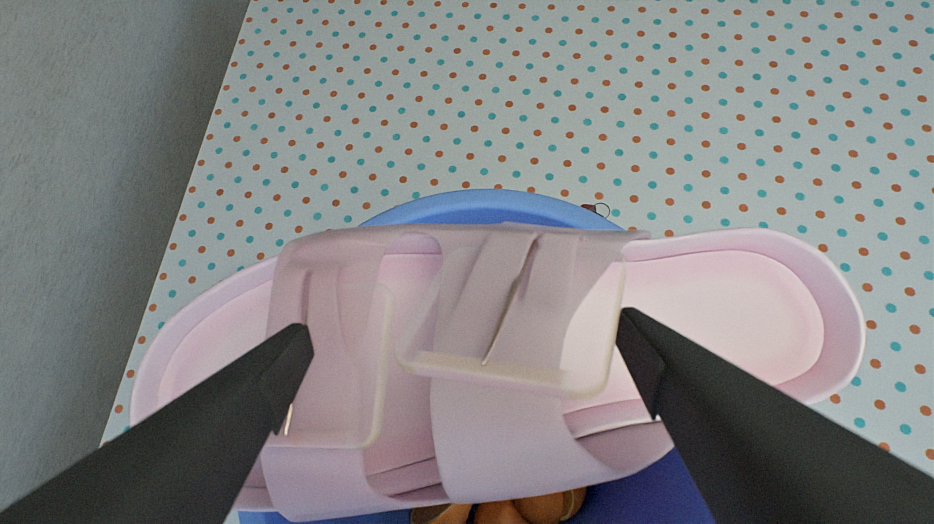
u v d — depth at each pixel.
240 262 0.676
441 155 0.694
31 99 0.638
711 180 0.639
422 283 0.162
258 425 0.086
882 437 0.528
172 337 0.155
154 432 0.070
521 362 0.095
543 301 0.103
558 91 0.706
